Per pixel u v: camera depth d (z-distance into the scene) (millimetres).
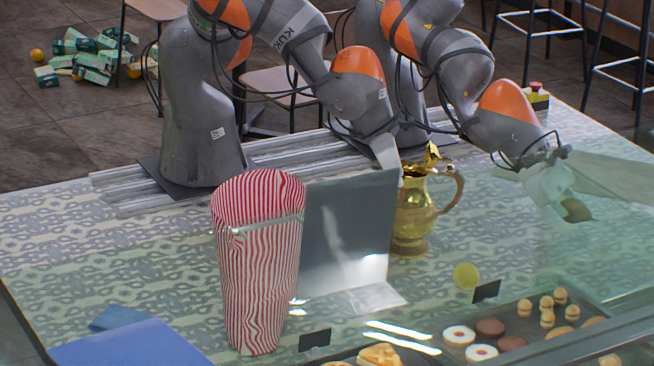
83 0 7611
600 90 6512
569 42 7121
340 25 4970
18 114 6118
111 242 3444
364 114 3218
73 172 5577
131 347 1932
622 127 6113
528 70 6729
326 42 3267
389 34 3388
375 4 3781
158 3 6142
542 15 7408
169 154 3683
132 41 6829
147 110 6178
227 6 3153
